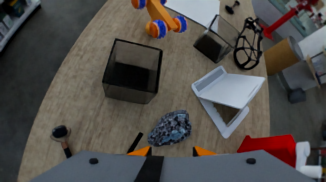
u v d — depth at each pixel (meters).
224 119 0.316
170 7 0.378
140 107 0.263
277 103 1.928
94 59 0.263
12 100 0.829
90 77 0.249
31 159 0.164
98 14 0.300
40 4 1.179
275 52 1.733
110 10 0.315
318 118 2.578
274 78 2.119
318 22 3.619
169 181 0.060
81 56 0.255
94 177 0.059
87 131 0.217
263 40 2.431
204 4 0.444
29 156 0.164
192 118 0.290
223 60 0.381
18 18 0.930
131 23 0.321
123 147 0.229
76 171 0.061
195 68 0.336
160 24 0.238
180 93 0.301
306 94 2.575
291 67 1.944
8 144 0.707
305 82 1.802
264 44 2.386
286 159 0.202
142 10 0.347
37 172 0.161
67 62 0.242
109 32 0.294
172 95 0.293
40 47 1.059
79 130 0.213
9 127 0.754
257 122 0.352
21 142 0.766
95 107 0.235
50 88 0.216
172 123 0.243
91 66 0.256
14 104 0.828
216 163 0.076
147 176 0.060
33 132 0.181
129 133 0.241
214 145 0.286
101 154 0.089
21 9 0.909
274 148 0.216
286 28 2.724
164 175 0.066
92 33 0.279
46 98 0.208
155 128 0.245
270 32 2.579
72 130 0.209
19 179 0.141
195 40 0.370
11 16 0.902
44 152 0.178
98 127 0.226
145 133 0.250
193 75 0.328
